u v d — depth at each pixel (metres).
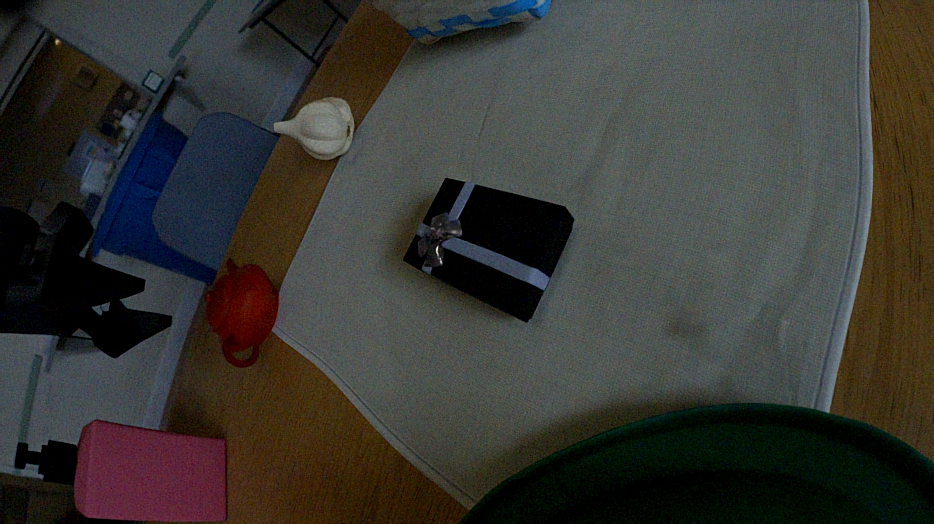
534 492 0.141
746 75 0.152
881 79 0.105
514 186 0.216
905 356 0.076
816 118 0.123
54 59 3.470
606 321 0.157
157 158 1.233
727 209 0.140
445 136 0.271
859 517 0.062
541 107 0.227
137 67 1.828
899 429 0.070
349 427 0.221
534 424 0.157
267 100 2.577
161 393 2.180
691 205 0.151
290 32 2.598
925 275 0.078
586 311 0.164
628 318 0.152
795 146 0.127
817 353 0.099
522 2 0.230
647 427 0.122
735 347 0.120
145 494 0.212
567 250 0.182
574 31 0.236
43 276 0.187
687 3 0.188
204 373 0.372
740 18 0.162
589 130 0.200
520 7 0.233
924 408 0.066
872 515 0.063
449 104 0.284
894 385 0.076
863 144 0.106
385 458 0.196
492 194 0.194
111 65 1.687
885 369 0.080
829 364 0.095
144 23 1.787
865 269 0.096
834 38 0.123
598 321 0.159
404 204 0.268
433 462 0.177
